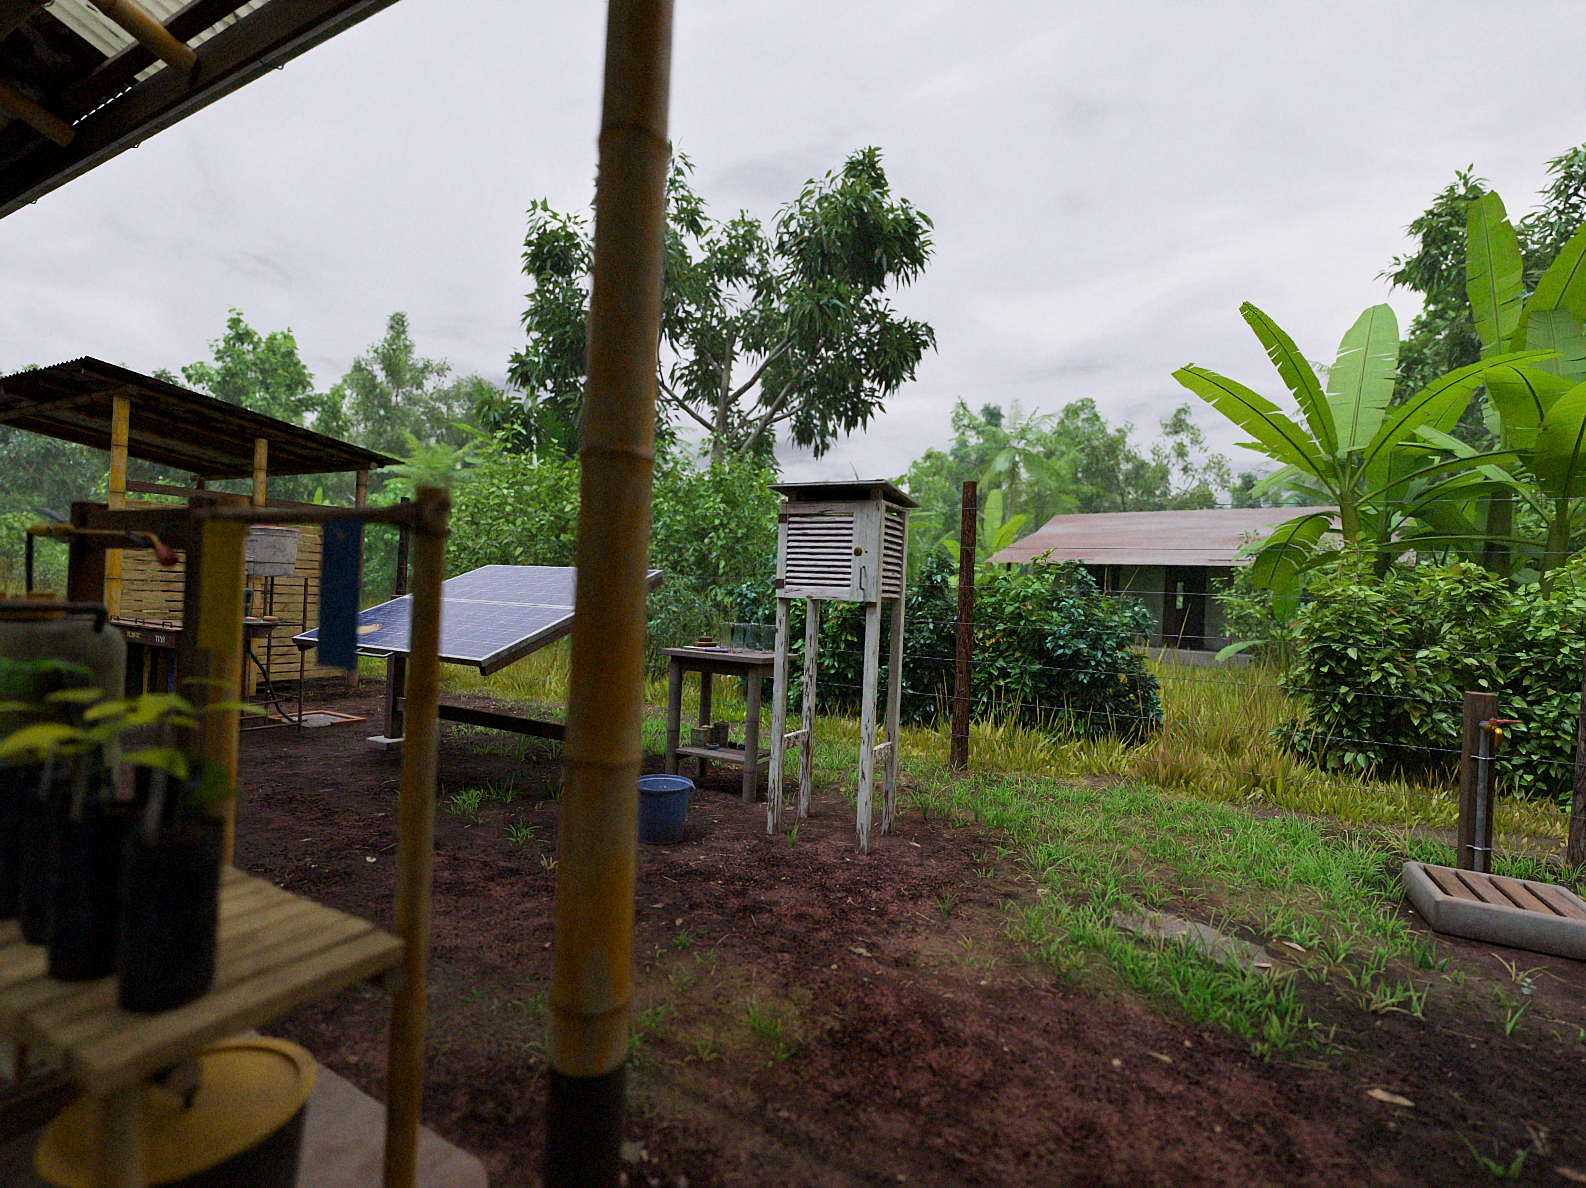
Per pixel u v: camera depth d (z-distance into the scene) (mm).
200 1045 763
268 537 4670
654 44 976
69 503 47235
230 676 1238
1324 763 5155
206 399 5631
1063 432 49630
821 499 3341
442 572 1002
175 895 781
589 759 968
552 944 2130
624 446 969
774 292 17091
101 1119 711
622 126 963
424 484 41423
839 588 3061
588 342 991
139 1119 729
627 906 1000
